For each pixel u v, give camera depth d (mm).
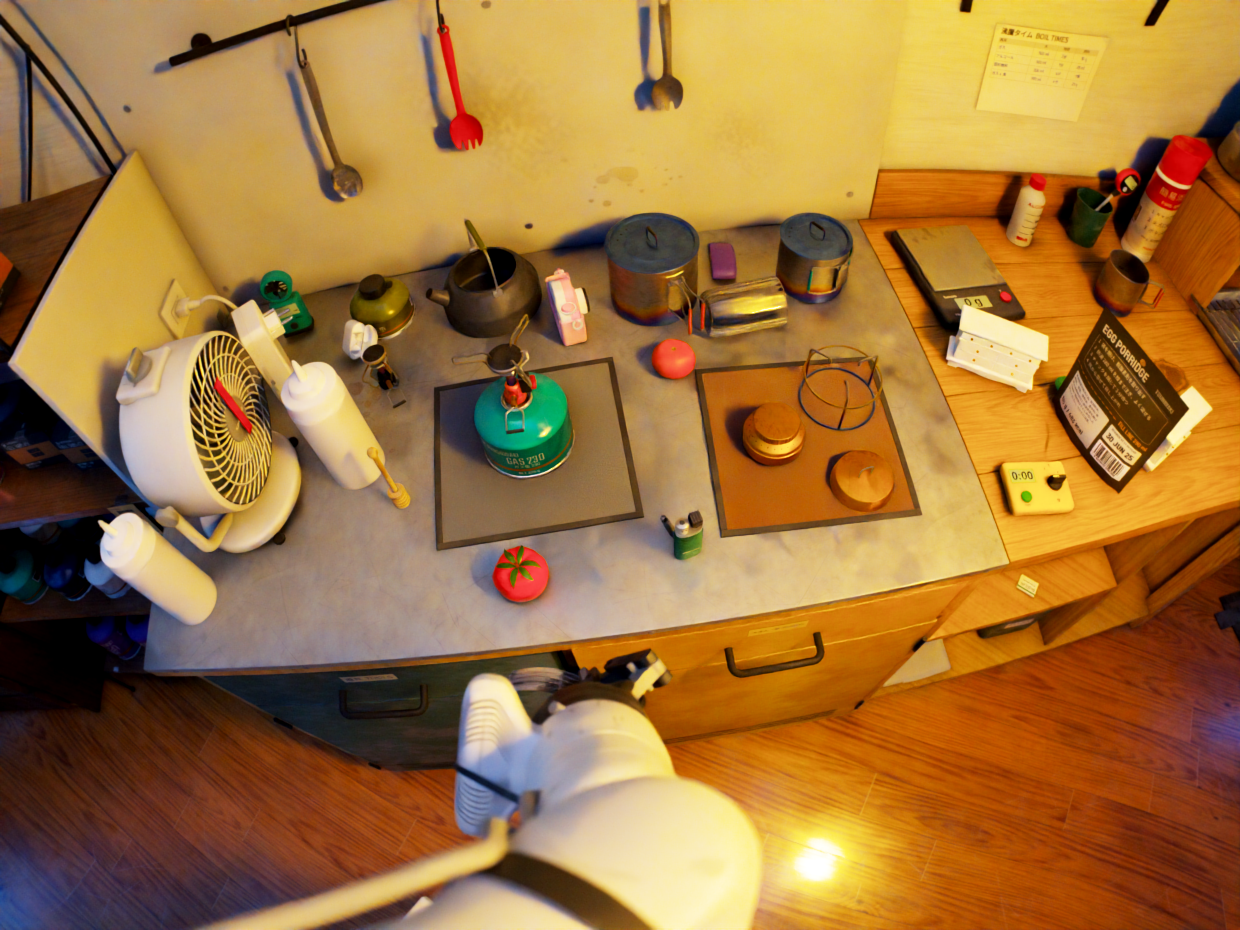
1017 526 743
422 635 722
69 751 1431
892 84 828
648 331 928
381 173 869
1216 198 817
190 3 601
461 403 880
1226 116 868
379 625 730
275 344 838
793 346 901
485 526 785
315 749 1459
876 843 1285
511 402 747
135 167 733
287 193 862
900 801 1329
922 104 869
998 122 891
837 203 1008
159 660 710
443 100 794
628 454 824
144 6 591
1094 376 726
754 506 779
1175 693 1353
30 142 675
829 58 794
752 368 881
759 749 1424
